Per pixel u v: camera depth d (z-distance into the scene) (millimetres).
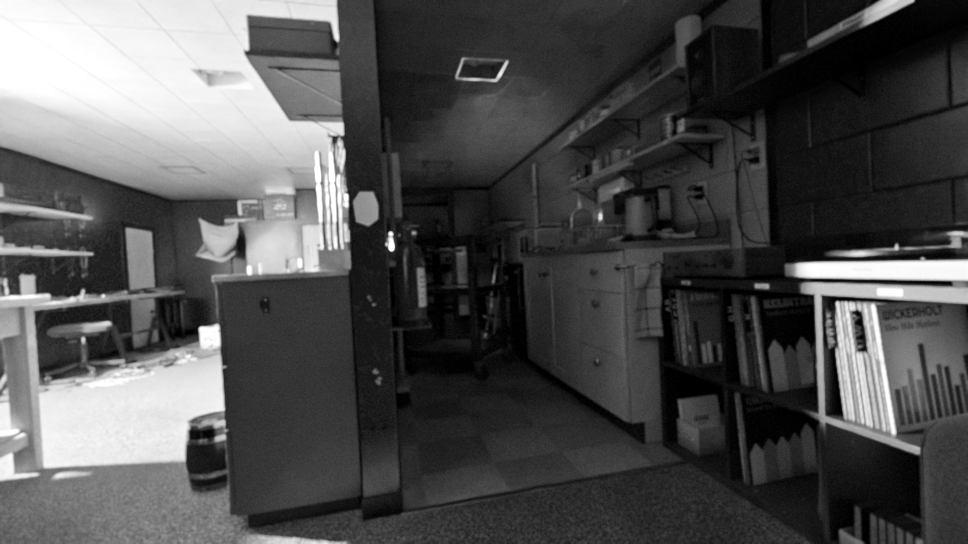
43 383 3574
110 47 2157
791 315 1426
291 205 5977
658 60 2353
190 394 3102
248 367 1407
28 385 1930
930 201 1261
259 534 1384
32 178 3877
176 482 1767
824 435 1166
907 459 1233
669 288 1848
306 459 1450
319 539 1342
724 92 1639
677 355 1818
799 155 1651
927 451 616
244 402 1405
